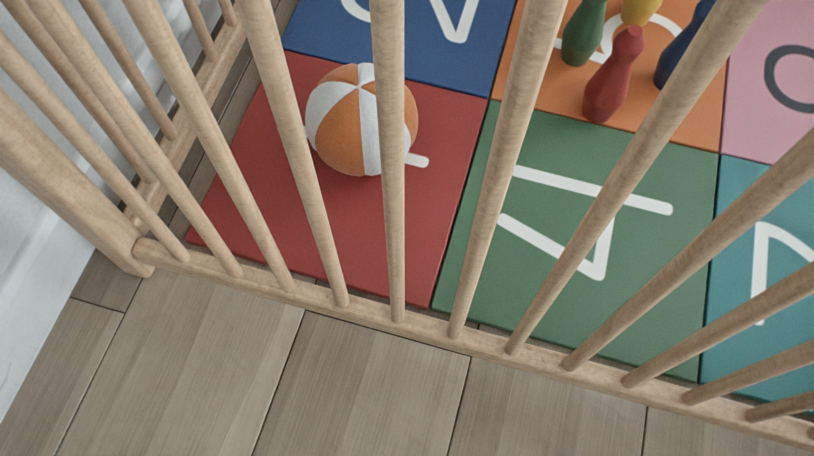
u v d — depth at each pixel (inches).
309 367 26.56
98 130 27.10
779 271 28.22
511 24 34.10
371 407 25.90
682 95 8.96
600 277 27.99
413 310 27.67
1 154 18.25
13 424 25.44
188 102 13.28
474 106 31.79
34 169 19.20
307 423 25.60
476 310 27.28
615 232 28.93
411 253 28.37
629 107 31.88
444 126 31.26
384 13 9.16
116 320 27.31
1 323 24.04
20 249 24.65
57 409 25.71
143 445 25.17
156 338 27.00
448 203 29.46
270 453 25.10
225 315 27.47
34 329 26.03
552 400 26.11
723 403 23.36
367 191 29.67
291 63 32.79
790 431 22.96
